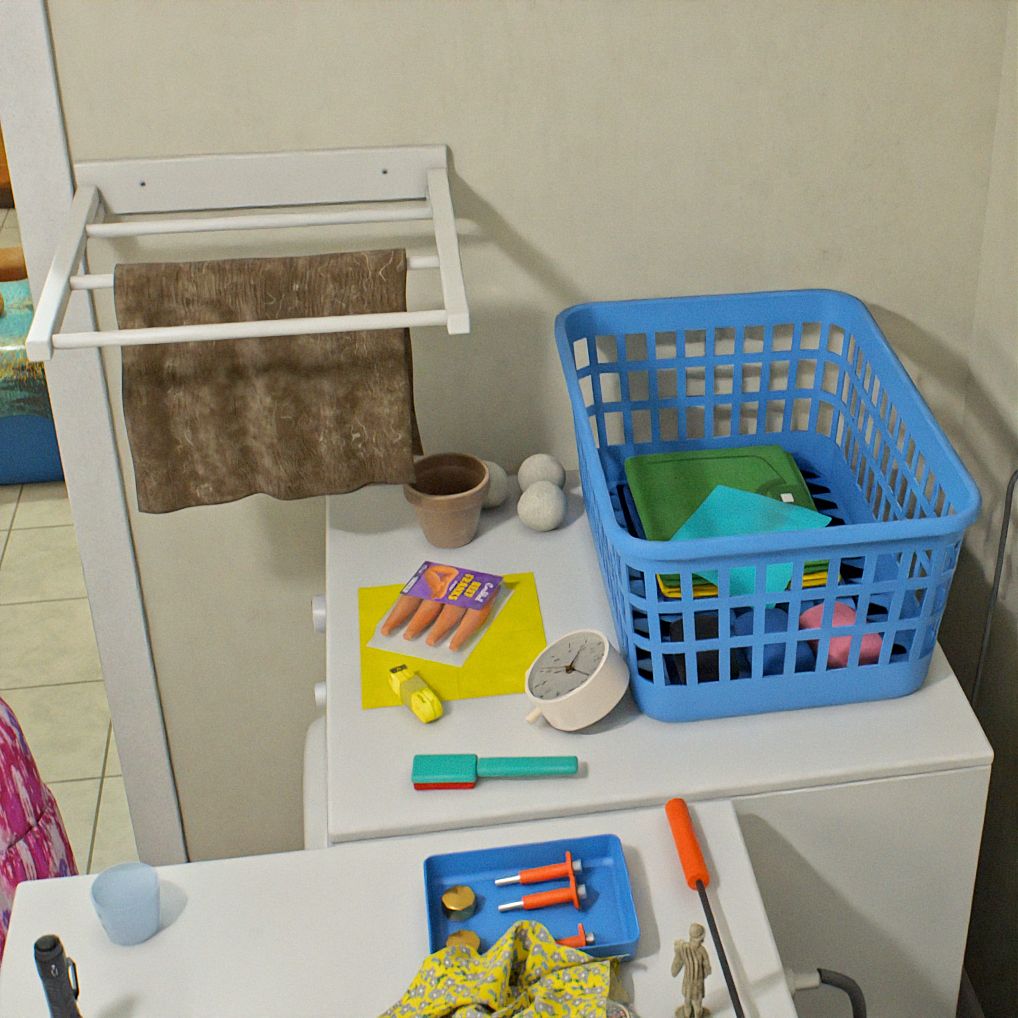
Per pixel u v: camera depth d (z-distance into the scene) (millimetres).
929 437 2033
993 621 2506
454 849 1760
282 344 1952
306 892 1698
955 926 2058
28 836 2413
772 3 2193
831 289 2420
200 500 2026
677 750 1910
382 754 1883
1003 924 2557
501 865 1726
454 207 2236
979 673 2308
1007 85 2293
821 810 1913
